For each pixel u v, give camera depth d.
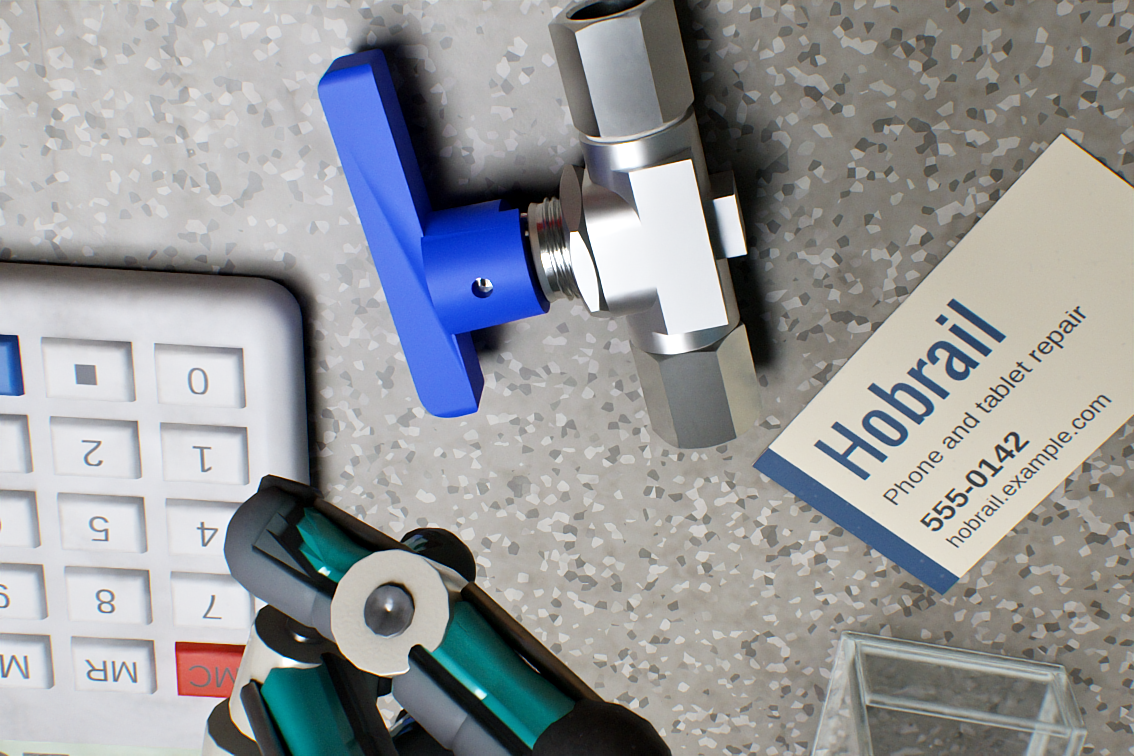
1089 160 0.300
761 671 0.357
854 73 0.295
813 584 0.346
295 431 0.323
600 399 0.329
